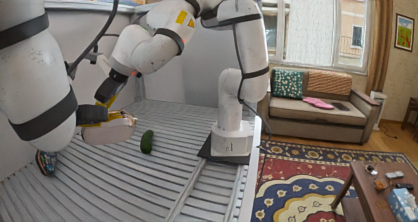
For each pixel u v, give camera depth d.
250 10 0.334
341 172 1.301
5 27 0.074
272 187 1.283
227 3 0.360
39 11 0.102
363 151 1.521
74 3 0.570
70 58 0.642
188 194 0.426
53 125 0.130
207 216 0.366
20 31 0.077
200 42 0.931
